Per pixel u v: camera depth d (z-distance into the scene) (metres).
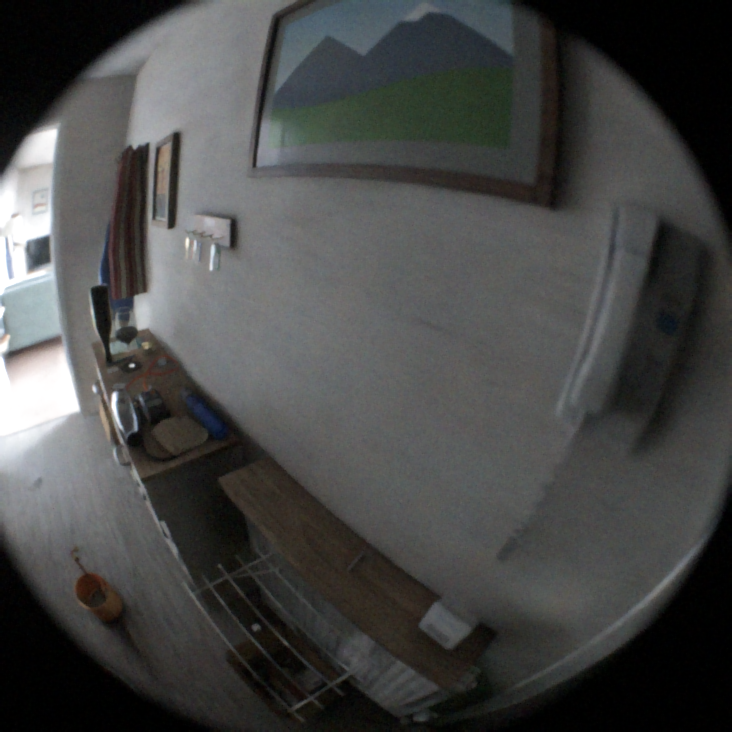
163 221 1.031
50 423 1.886
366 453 0.590
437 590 0.550
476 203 0.350
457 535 0.487
